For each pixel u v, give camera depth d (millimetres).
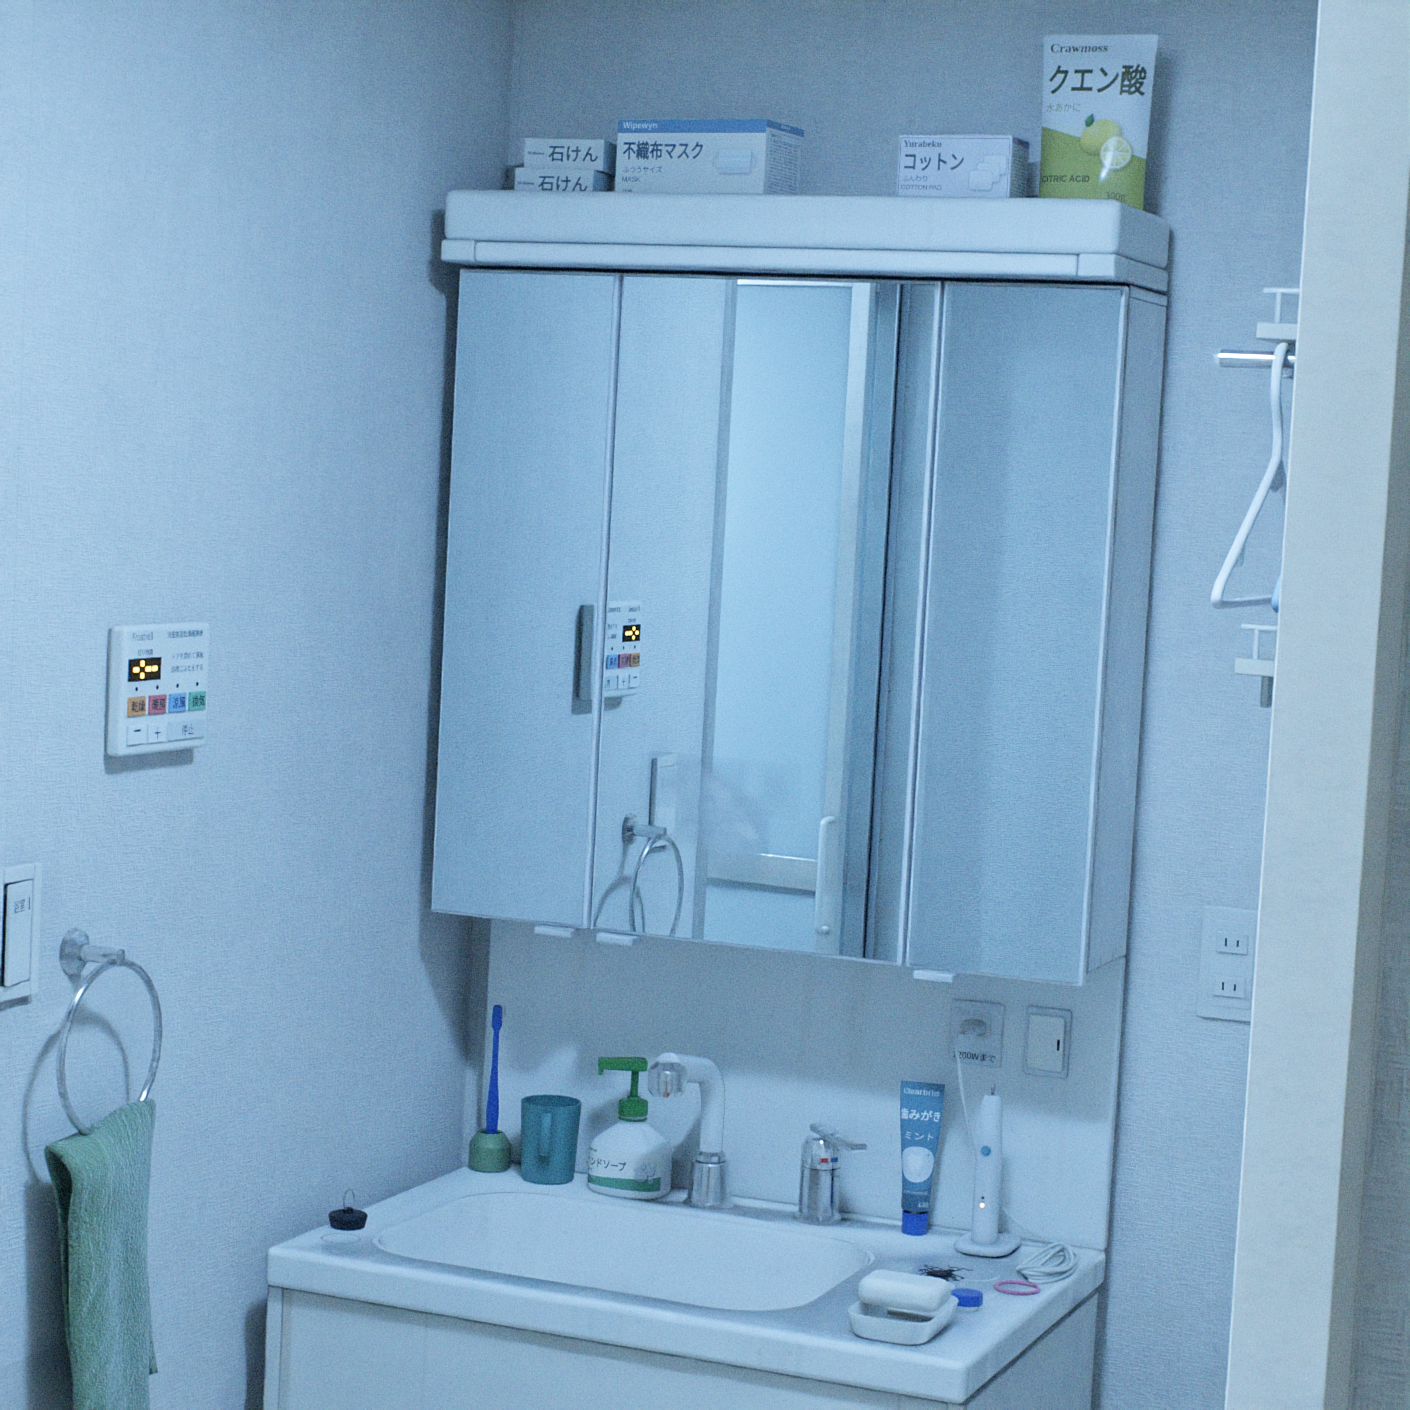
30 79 2656
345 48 3152
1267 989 1024
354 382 3224
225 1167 3106
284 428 3099
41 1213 2808
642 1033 3465
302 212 3098
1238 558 2565
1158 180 3223
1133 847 3272
